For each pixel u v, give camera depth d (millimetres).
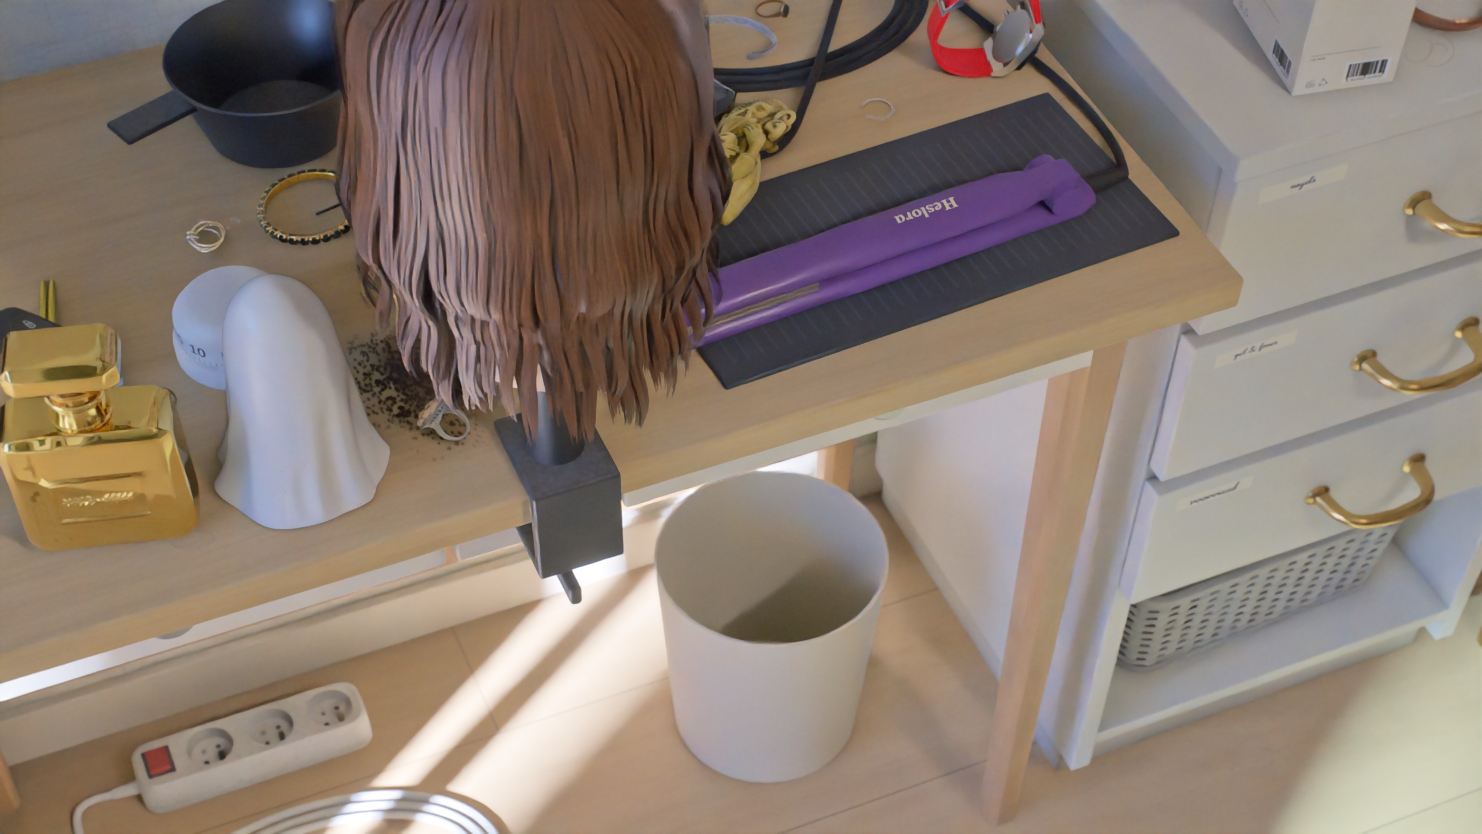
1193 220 1365
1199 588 1830
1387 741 2000
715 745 1935
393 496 1213
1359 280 1497
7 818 1941
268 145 1363
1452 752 1992
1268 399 1563
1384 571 2005
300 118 1345
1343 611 1974
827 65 1453
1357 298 1514
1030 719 1812
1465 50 1412
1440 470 1740
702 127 992
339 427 1167
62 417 1111
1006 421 1812
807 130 1418
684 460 1244
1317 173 1388
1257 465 1624
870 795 1960
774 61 1464
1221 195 1387
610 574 2118
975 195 1316
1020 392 1767
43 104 1433
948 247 1320
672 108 963
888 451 2100
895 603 2102
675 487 1387
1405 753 1991
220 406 1257
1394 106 1375
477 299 1008
